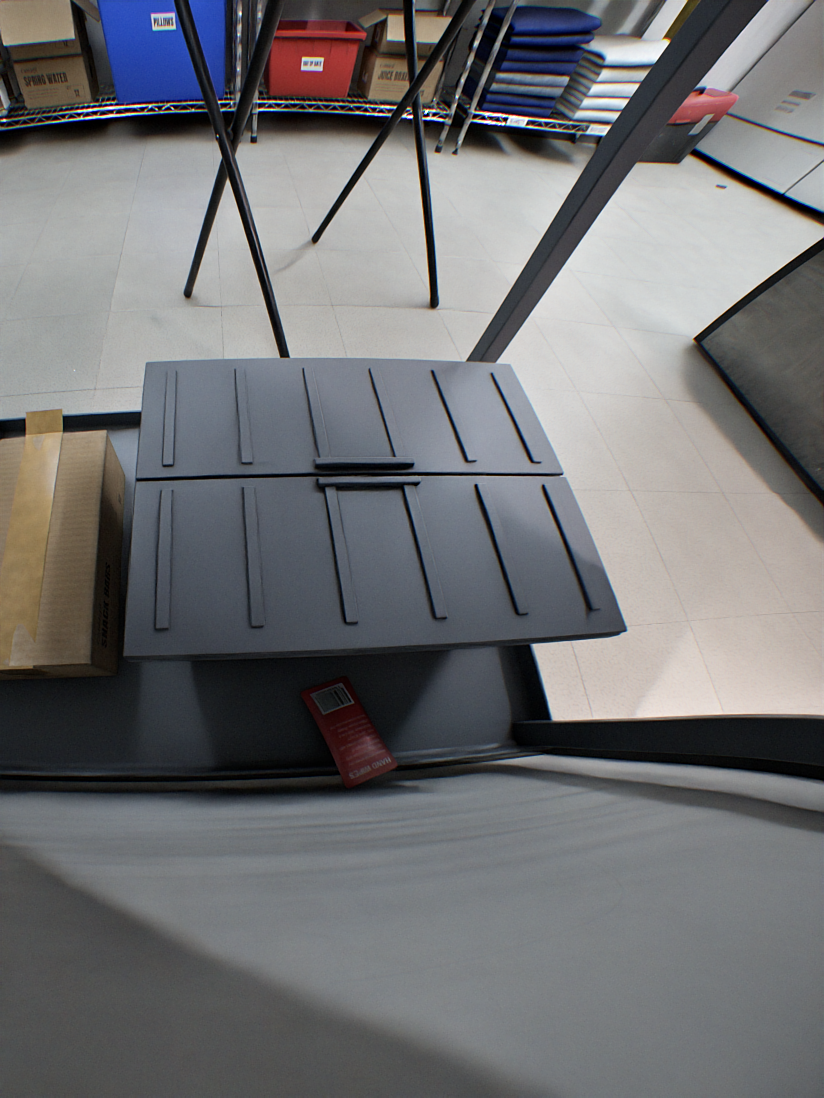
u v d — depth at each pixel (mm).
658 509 706
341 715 394
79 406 819
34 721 418
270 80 1275
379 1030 76
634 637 603
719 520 695
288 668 439
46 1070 67
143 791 392
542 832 192
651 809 194
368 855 192
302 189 1238
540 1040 67
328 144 1438
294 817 277
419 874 162
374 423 332
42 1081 64
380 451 319
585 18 1105
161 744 409
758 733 183
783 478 740
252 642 258
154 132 1517
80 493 417
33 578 378
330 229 1116
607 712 556
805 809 164
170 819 283
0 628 358
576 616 261
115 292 986
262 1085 64
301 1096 61
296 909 140
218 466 315
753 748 185
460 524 291
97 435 449
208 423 333
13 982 95
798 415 730
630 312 983
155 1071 68
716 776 233
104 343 901
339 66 1225
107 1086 64
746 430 800
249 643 258
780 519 695
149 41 1143
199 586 274
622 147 235
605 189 260
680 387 856
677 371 882
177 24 1105
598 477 737
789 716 173
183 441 326
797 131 1300
